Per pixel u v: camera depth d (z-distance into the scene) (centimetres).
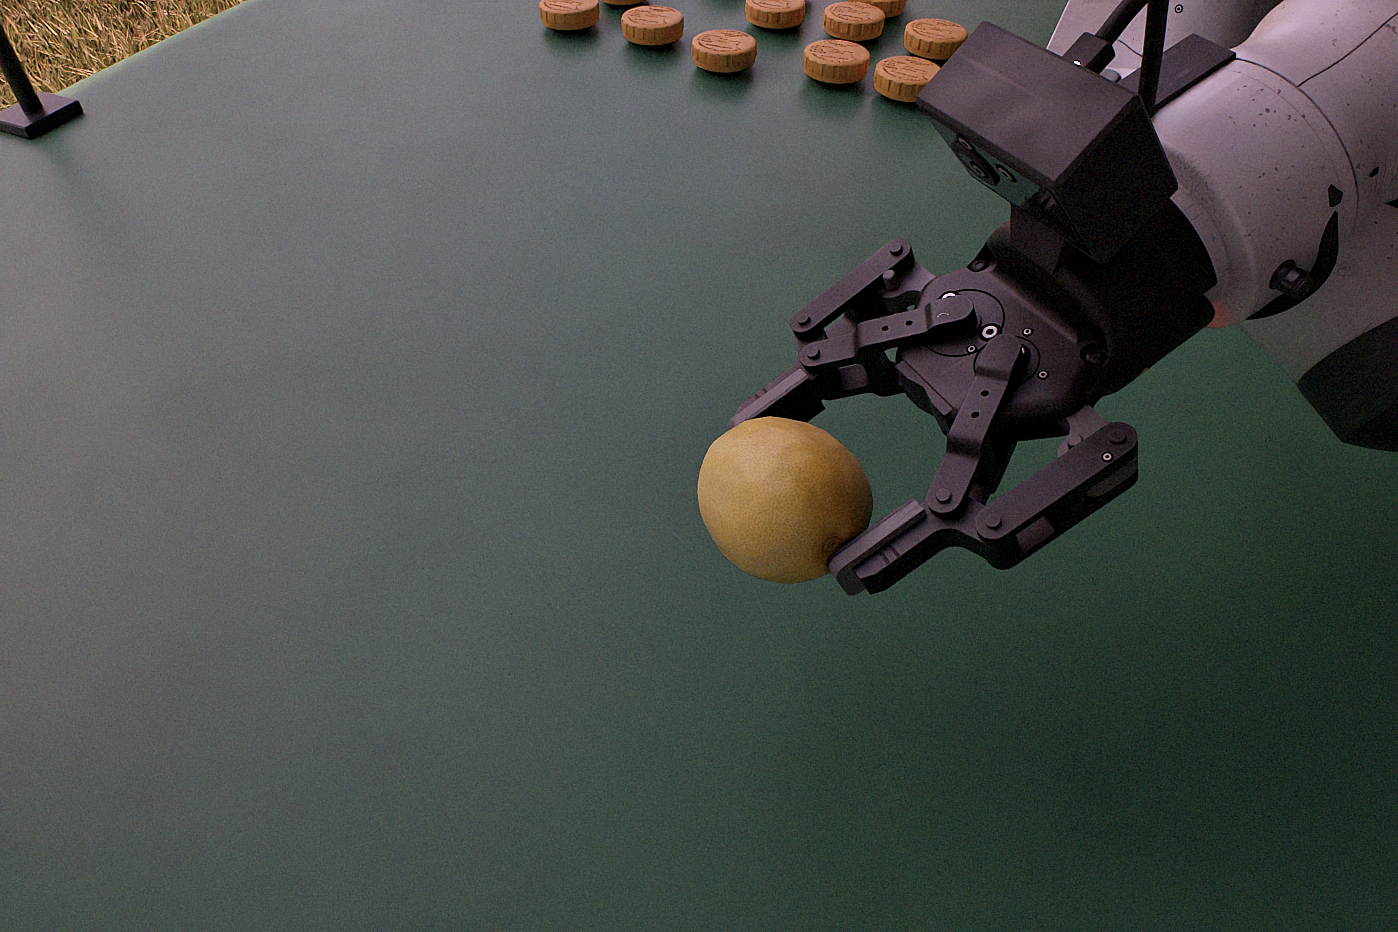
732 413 51.4
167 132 74.9
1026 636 41.4
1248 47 29.0
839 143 73.6
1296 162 27.0
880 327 32.6
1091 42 25.3
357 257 61.7
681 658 40.5
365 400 51.8
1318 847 34.5
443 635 41.1
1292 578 43.7
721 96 79.4
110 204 66.8
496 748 37.4
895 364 35.0
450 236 63.5
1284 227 27.5
